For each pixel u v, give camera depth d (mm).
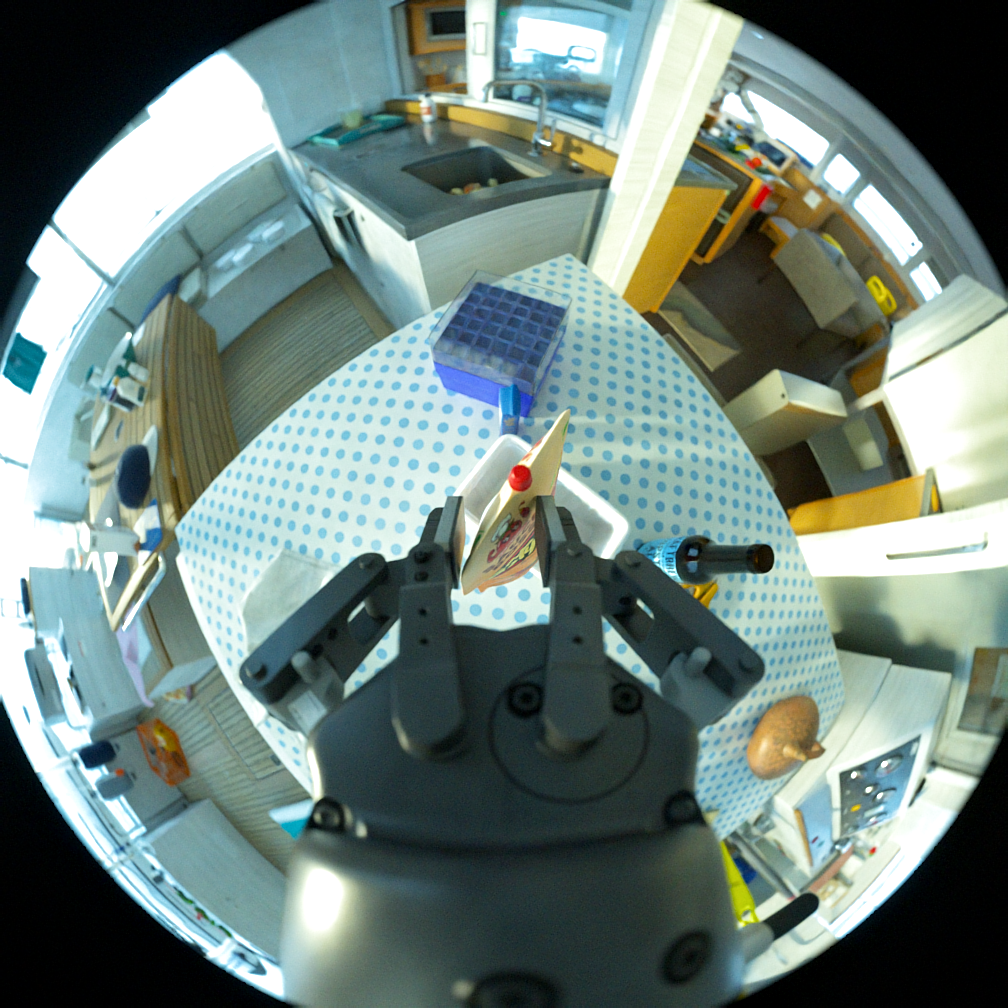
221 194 657
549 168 489
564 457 442
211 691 1067
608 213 557
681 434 457
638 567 93
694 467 449
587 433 449
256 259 1041
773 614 418
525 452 369
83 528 279
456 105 510
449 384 430
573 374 463
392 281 795
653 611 82
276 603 388
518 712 54
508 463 415
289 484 421
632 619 99
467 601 408
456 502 130
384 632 96
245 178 682
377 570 91
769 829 411
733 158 697
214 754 983
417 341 464
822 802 290
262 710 353
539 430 447
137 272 571
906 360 459
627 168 405
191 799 837
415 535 419
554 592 78
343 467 429
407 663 58
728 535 436
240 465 422
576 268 504
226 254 979
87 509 1128
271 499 417
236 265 1038
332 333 1393
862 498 806
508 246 607
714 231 1258
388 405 445
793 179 1017
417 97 540
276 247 1066
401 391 449
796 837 288
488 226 518
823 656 407
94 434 504
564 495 400
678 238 861
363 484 426
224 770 969
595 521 403
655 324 1470
